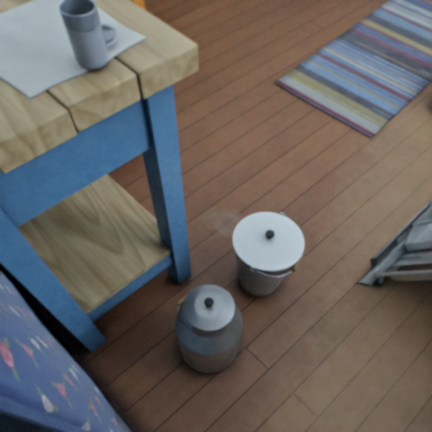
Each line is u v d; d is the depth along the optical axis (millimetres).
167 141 772
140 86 592
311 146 1673
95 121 579
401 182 1587
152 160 811
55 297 866
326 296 1324
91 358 1196
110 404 1072
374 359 1220
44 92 546
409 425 1127
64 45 599
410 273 1135
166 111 712
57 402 240
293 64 1950
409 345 1246
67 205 1194
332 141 1691
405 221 1490
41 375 235
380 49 2025
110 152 701
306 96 1823
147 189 1530
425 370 1208
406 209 1519
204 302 901
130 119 681
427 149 1684
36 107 530
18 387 191
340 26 2129
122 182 1543
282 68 1932
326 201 1527
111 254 1114
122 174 1563
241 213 1486
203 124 1719
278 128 1721
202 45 2005
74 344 1216
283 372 1192
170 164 830
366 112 1781
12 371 193
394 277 1290
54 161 629
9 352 202
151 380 1169
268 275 1098
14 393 185
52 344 375
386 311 1303
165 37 619
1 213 610
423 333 1268
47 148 548
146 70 579
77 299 1042
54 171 642
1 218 616
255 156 1634
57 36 609
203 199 1514
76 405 279
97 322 1254
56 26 622
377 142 1696
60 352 378
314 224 1471
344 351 1230
